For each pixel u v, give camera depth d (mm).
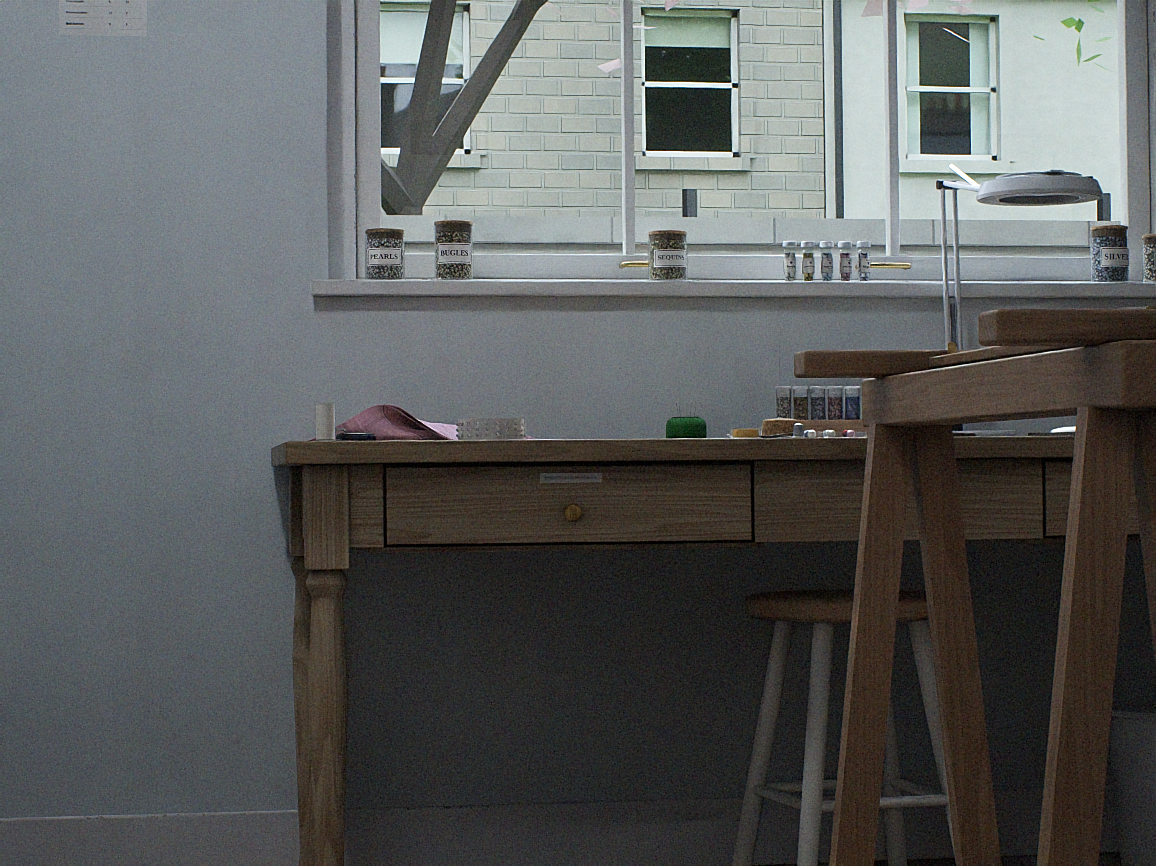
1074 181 3755
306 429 4162
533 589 4216
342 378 4173
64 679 4091
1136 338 1672
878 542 2208
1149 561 1691
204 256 4142
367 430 3675
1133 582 4383
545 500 3486
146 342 4124
